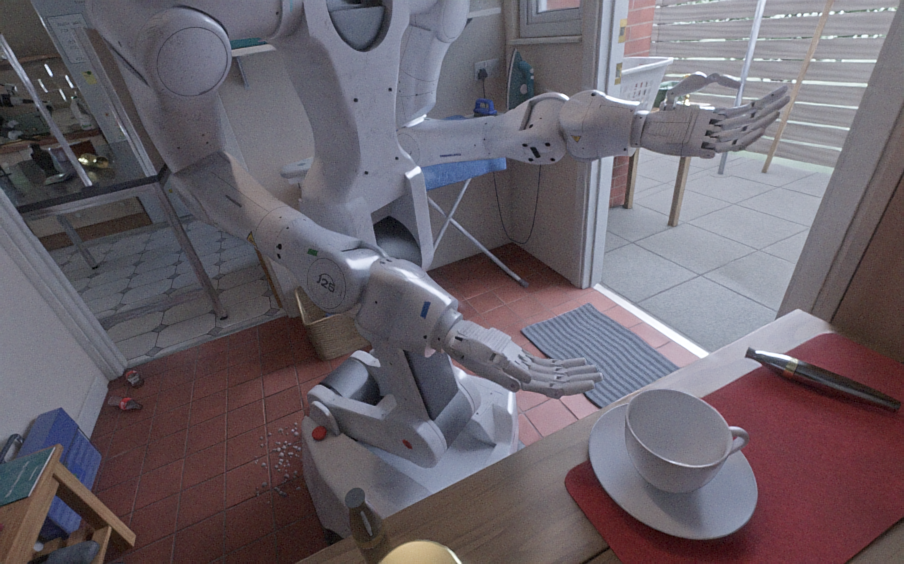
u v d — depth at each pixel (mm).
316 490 1138
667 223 2629
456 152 812
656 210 2801
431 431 884
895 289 530
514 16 1981
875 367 510
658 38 3760
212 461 1559
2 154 3289
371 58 579
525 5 1926
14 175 2405
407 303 478
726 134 558
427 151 849
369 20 565
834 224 1052
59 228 3656
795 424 461
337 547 419
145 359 2155
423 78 781
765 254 2201
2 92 3534
